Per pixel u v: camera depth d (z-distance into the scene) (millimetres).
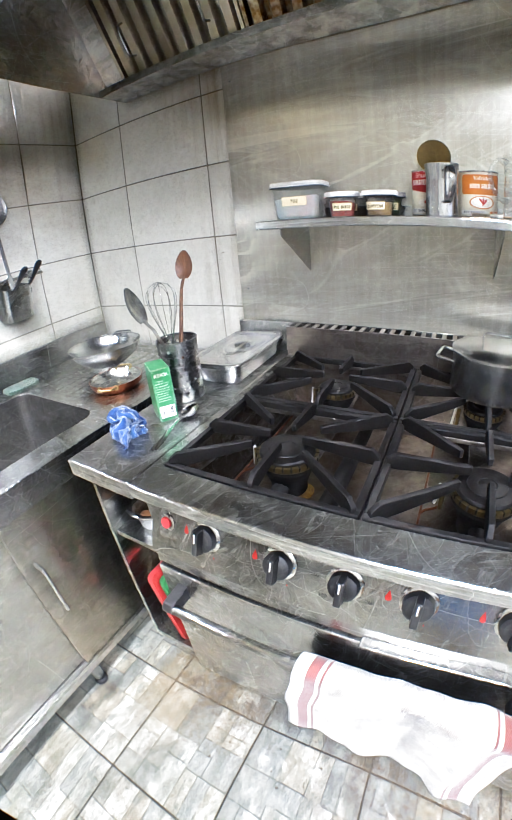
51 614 853
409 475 958
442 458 1005
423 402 1087
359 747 630
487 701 504
